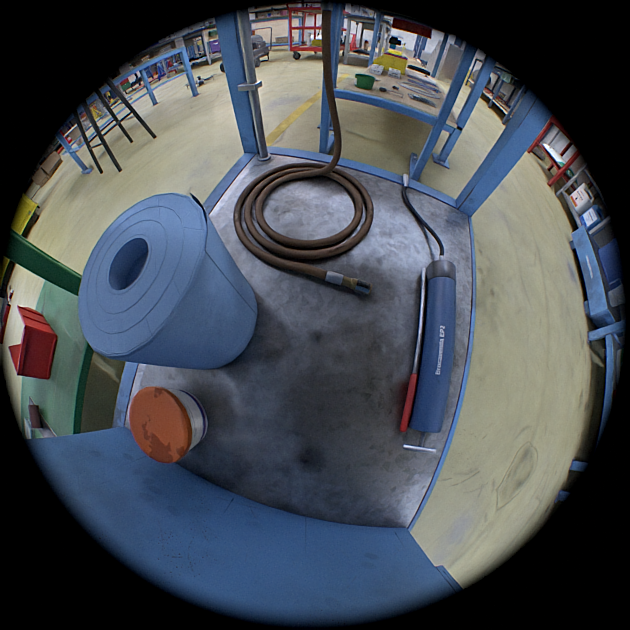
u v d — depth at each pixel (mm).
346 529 247
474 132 995
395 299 377
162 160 777
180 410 242
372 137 809
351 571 141
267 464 298
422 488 282
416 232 420
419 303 376
